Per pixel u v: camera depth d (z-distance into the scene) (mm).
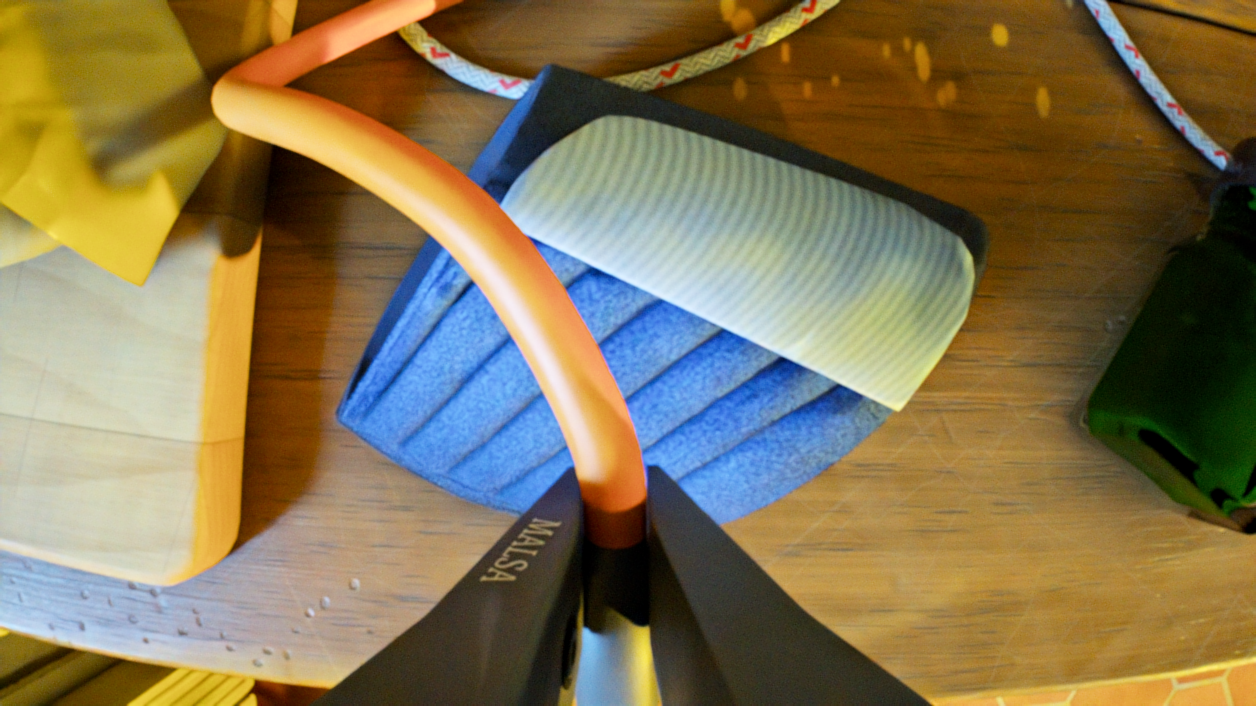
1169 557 202
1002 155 203
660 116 157
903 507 201
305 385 198
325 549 198
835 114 203
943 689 200
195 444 176
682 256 138
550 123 143
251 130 125
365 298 199
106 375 175
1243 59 206
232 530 191
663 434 145
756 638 85
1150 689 1108
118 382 175
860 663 81
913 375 150
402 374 140
